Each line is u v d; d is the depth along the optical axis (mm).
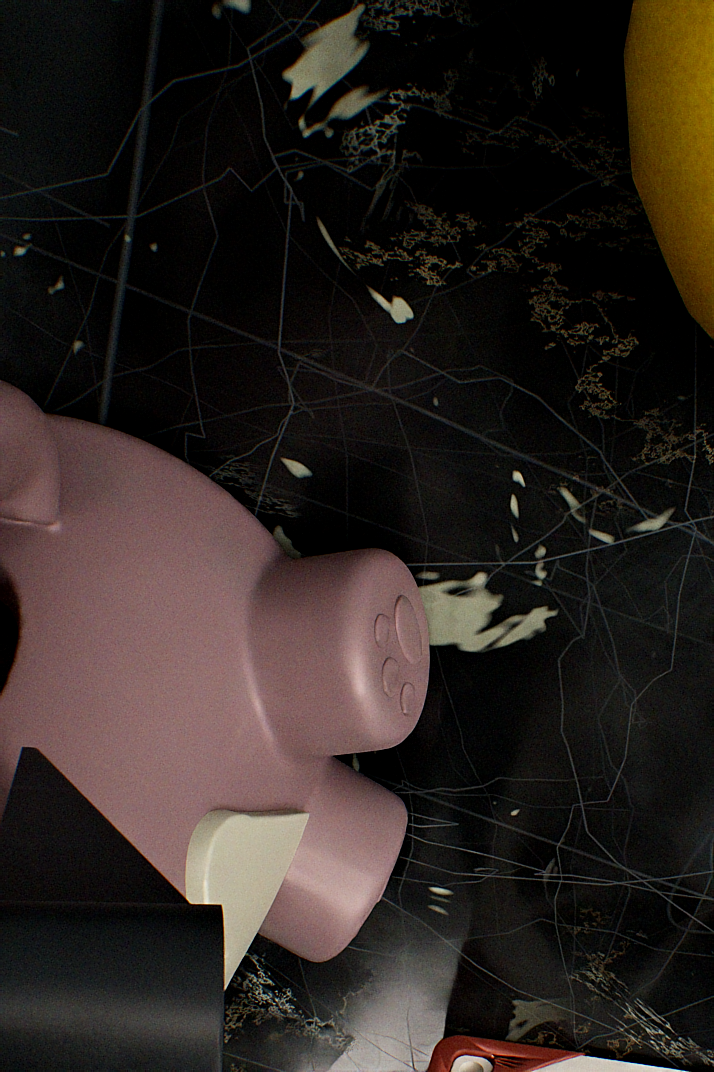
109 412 248
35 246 234
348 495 249
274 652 234
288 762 244
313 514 252
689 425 233
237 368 240
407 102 213
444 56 209
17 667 209
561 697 265
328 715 234
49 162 226
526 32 206
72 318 239
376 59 211
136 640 221
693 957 294
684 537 244
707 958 293
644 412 233
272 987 317
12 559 220
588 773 273
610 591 252
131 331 239
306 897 258
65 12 214
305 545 256
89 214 229
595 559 249
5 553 221
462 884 293
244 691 234
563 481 242
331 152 219
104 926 127
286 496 251
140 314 237
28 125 223
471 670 265
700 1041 306
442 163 217
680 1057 310
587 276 223
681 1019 304
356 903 260
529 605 256
